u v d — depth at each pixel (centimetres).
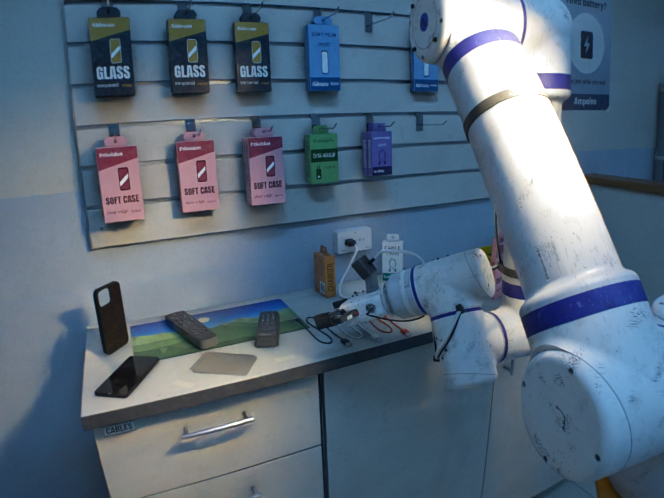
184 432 96.9
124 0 109.3
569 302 52.6
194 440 98.2
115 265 123.4
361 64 139.6
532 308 56.5
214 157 121.7
